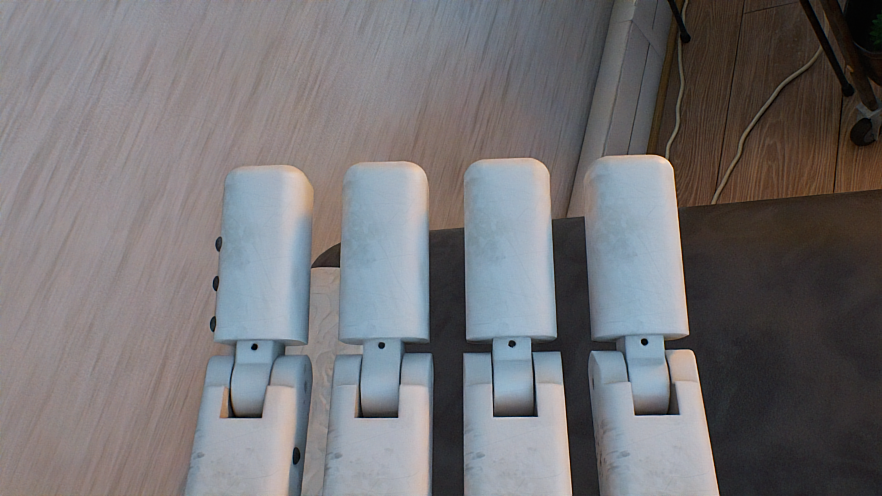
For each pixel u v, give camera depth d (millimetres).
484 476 95
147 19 674
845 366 324
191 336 707
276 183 111
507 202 108
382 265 107
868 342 322
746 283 373
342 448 98
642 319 103
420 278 108
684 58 1375
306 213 114
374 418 100
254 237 109
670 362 103
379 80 897
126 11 659
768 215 391
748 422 342
